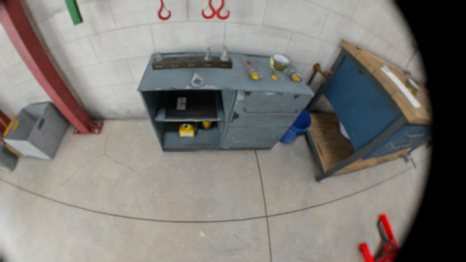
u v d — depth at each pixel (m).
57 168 1.010
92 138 1.200
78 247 0.680
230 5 0.596
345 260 0.564
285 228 0.791
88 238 0.731
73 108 0.989
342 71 0.716
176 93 0.971
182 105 0.907
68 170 1.009
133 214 0.863
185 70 0.699
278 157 1.099
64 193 0.893
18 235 0.594
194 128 1.162
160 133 1.028
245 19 0.651
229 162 1.086
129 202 0.908
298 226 0.787
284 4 0.554
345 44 0.599
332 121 1.138
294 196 0.913
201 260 0.709
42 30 0.552
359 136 0.619
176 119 0.871
